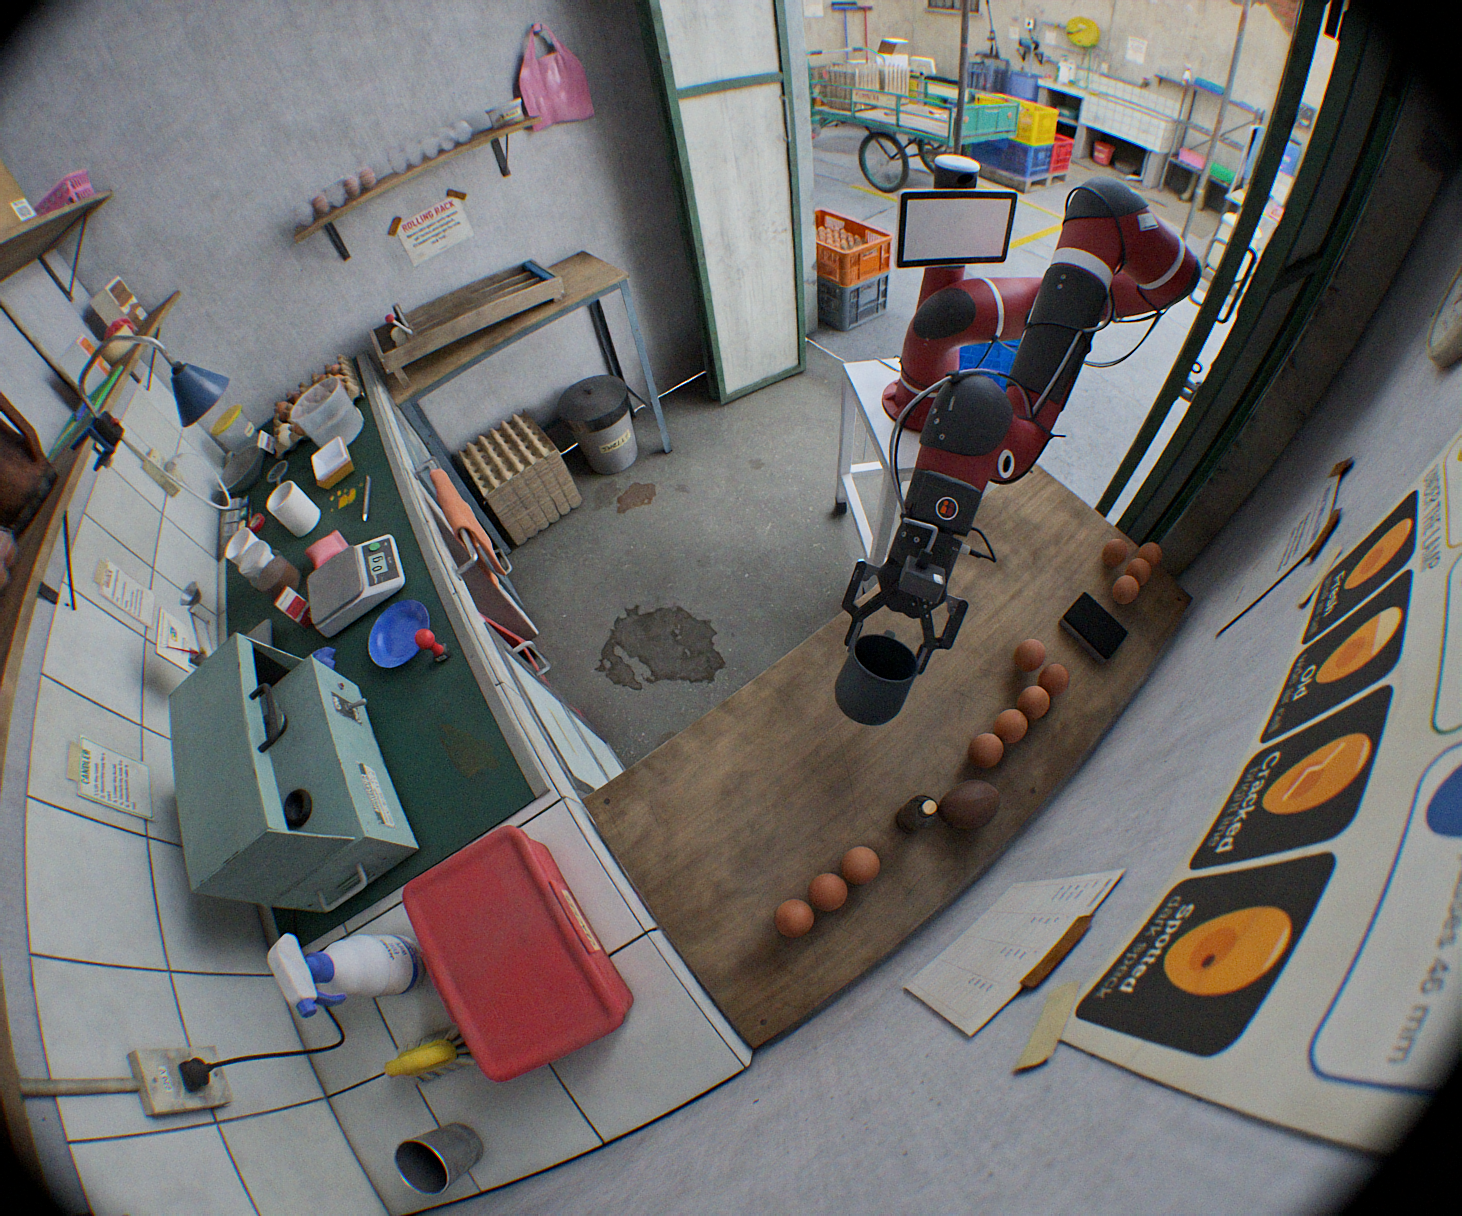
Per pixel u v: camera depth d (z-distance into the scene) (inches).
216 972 17.40
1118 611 27.62
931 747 25.92
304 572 37.07
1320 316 20.05
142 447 33.66
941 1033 10.54
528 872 20.85
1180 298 20.97
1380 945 2.18
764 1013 20.54
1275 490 23.59
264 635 33.52
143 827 18.60
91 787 16.21
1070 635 27.51
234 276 39.66
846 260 81.79
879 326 94.66
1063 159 127.14
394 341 50.78
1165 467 28.93
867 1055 12.36
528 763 26.80
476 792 26.33
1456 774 2.33
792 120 52.89
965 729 26.06
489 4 34.23
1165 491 37.12
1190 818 9.43
